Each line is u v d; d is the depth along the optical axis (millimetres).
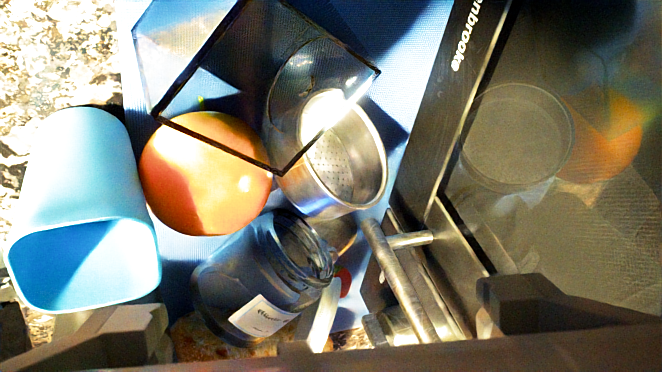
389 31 354
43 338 443
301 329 445
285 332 484
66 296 287
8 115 308
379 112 399
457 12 330
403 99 398
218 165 297
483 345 82
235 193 303
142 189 292
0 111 305
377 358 79
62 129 297
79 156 280
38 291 279
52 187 261
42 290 281
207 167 295
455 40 334
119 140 305
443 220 368
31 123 316
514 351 79
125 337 116
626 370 73
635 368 73
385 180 363
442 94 353
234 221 314
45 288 283
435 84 360
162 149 301
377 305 479
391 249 365
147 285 293
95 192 261
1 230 359
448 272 369
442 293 379
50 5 277
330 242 468
